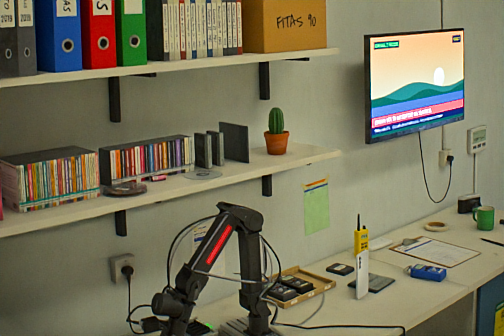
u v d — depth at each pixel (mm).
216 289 2409
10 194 1747
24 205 1719
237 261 2474
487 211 2999
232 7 2135
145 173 2039
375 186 3018
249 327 2025
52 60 1689
